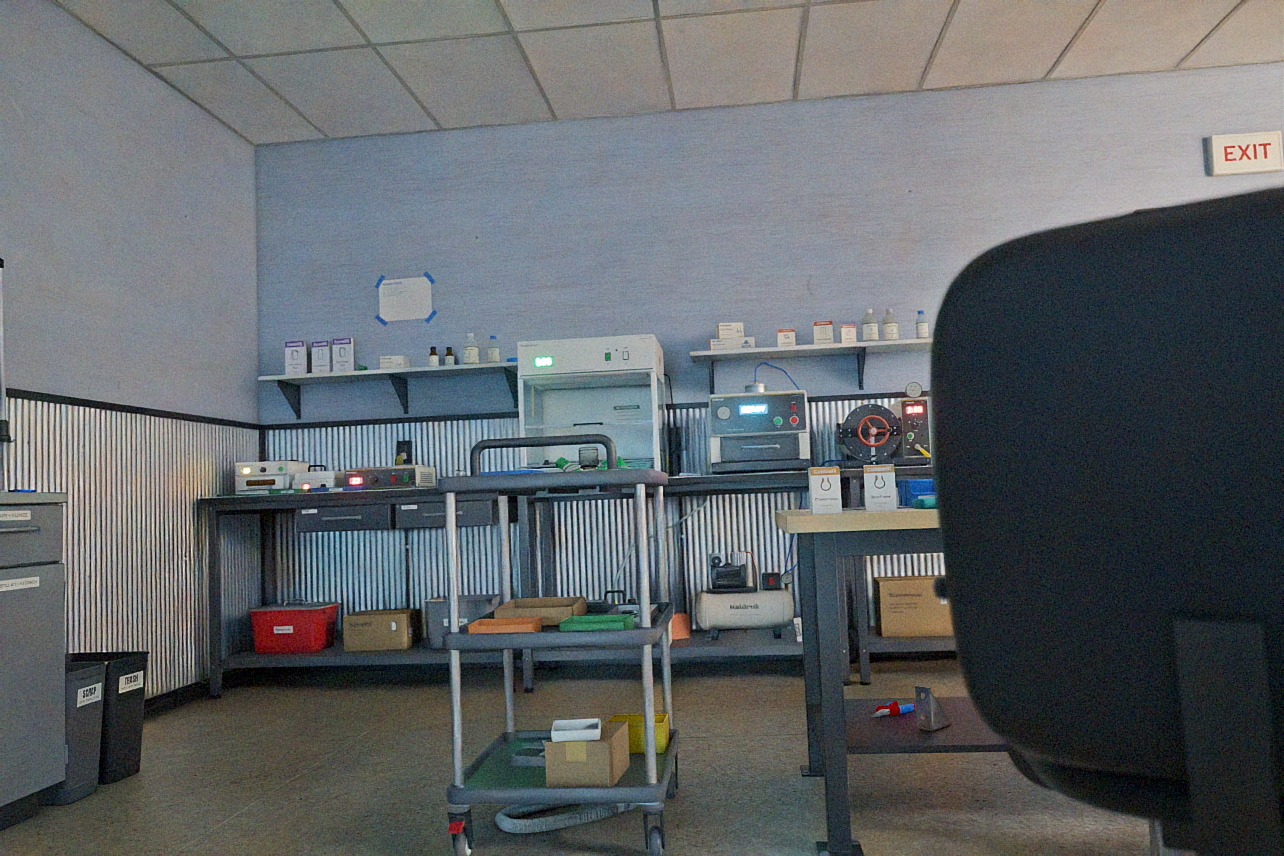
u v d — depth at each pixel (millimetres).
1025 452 980
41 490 3422
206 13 3773
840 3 3889
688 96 4748
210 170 4689
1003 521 1008
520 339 4925
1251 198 858
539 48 4182
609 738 2216
